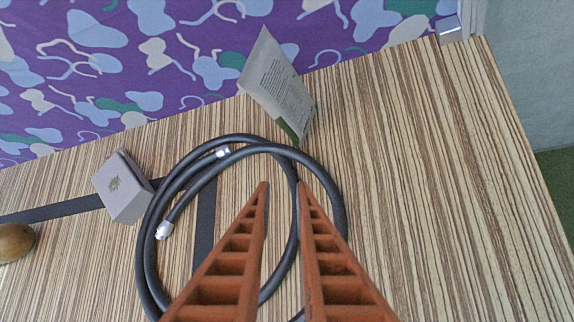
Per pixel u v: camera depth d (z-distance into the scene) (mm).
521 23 611
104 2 438
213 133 612
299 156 490
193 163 577
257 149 521
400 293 397
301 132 488
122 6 445
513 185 396
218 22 476
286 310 440
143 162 652
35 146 748
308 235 122
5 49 498
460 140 440
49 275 630
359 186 468
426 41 517
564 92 818
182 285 513
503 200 394
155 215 567
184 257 532
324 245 121
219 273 109
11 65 527
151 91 603
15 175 804
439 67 492
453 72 480
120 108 642
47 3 434
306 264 110
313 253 111
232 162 550
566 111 898
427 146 453
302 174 509
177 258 536
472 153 428
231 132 596
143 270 538
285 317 437
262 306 454
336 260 109
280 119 442
